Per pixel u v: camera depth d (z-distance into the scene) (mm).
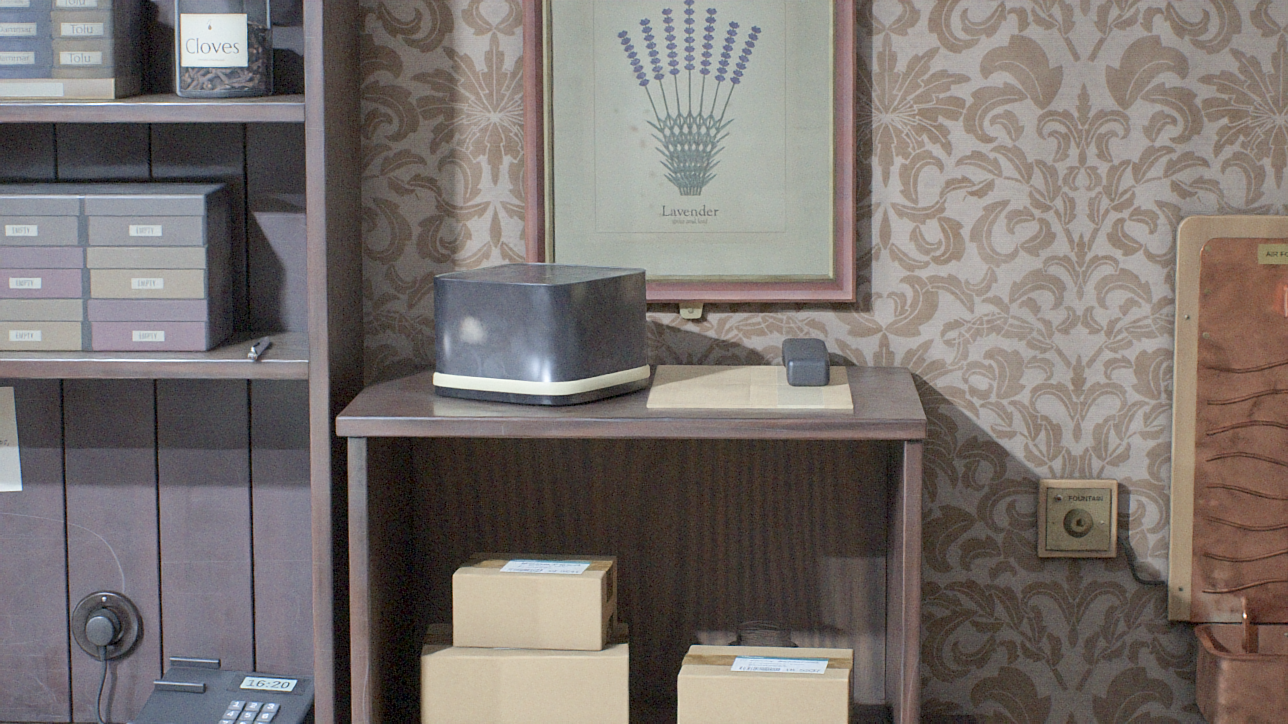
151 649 3355
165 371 3070
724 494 3306
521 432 2922
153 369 3070
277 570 3337
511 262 3305
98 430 3323
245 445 3318
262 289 3293
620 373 3050
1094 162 3264
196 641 3352
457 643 3104
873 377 3200
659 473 3306
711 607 3325
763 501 3306
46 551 3344
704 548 3316
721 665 3109
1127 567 3323
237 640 3350
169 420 3318
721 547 3315
